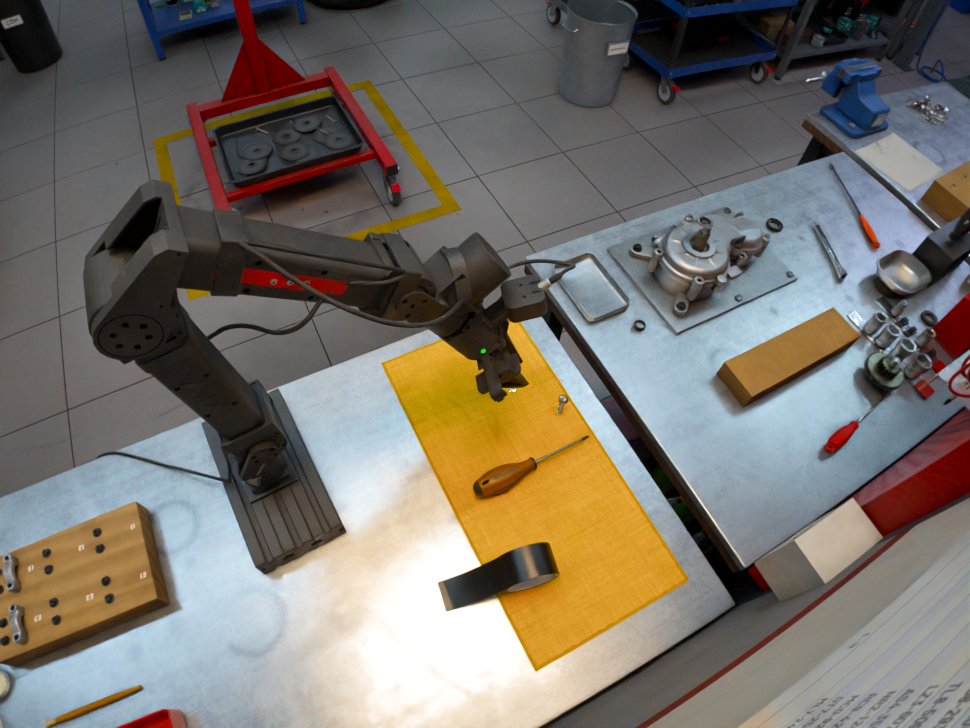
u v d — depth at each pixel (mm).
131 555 673
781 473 801
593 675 665
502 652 676
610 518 774
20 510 727
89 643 643
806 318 964
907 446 834
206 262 413
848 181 1194
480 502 779
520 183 2468
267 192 2369
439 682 654
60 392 1801
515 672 664
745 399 846
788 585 511
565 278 980
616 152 2631
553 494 790
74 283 2060
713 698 317
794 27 3074
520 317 645
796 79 3177
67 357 1878
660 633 695
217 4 2984
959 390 524
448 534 753
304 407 845
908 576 292
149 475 771
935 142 1330
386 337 1990
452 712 636
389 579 717
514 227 2316
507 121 2718
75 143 2538
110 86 2818
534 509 777
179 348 464
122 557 671
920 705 135
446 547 744
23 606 625
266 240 449
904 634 199
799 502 777
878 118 1265
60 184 2371
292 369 1901
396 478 792
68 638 621
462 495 783
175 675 635
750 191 1144
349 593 705
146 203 397
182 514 745
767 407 861
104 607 636
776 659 315
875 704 156
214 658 650
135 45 3067
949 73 3512
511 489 791
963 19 4206
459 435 832
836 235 1090
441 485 789
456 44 3120
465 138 2627
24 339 1909
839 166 1222
